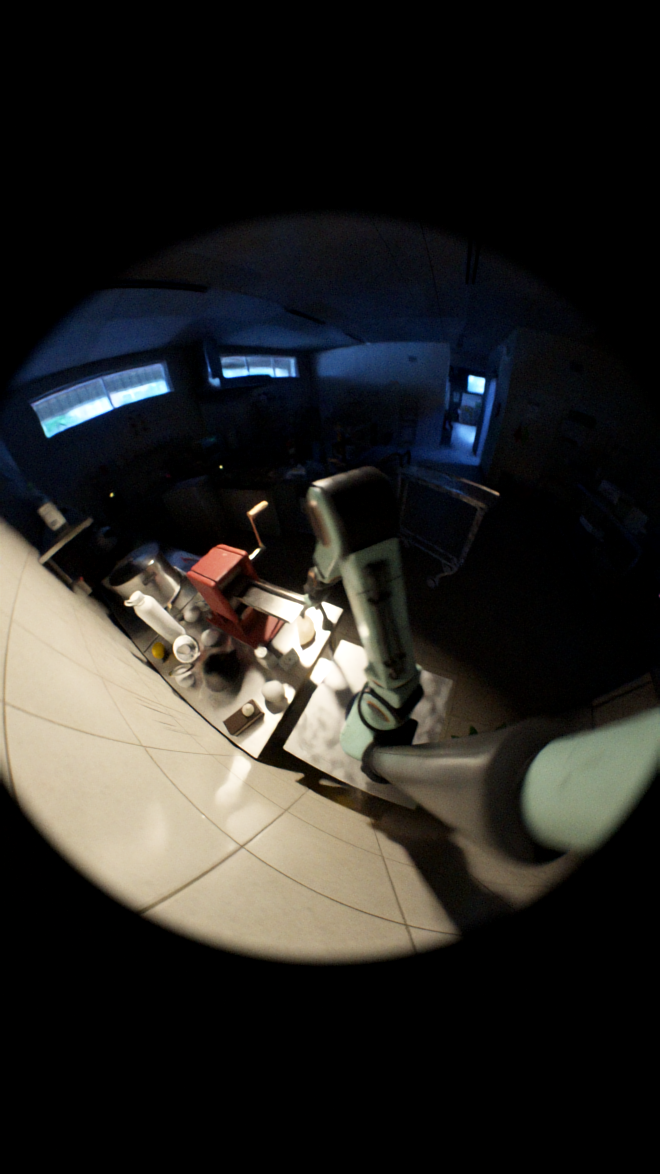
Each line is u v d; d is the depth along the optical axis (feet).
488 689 3.961
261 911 0.199
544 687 3.631
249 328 7.174
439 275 2.805
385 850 0.784
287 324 7.599
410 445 18.395
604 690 2.997
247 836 0.522
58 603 1.099
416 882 0.471
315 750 1.589
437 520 8.651
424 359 12.018
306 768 2.514
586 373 4.041
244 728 1.801
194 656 2.349
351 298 5.132
